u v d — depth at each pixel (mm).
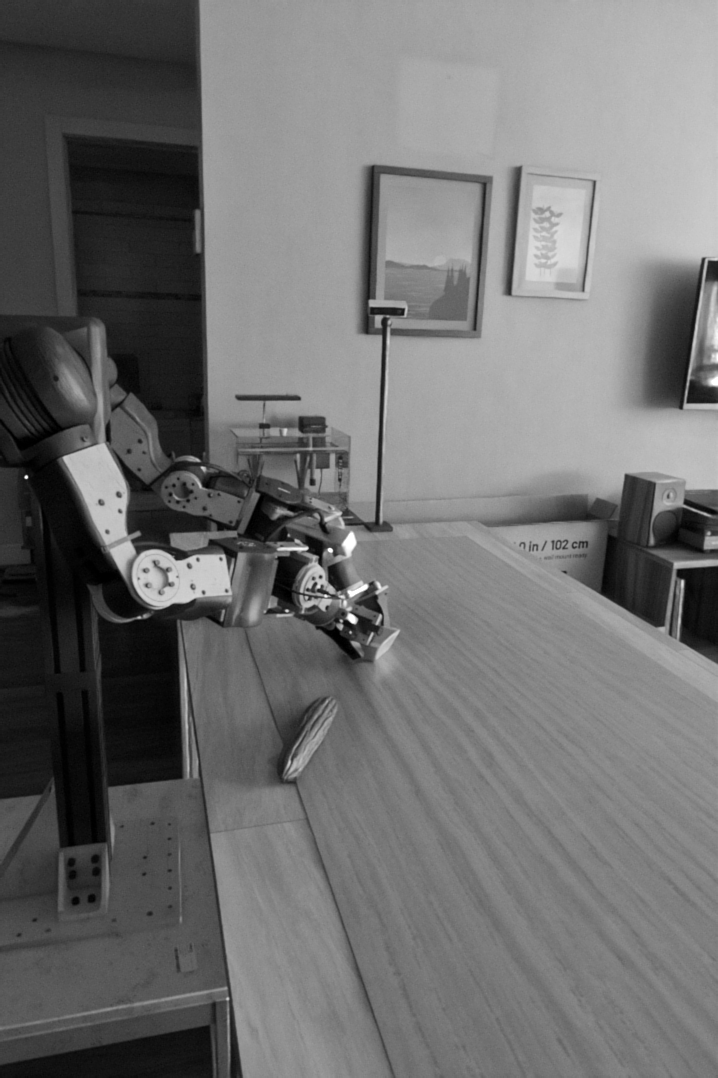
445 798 801
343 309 2372
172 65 3464
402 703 1001
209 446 2360
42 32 3144
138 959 929
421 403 2531
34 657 2817
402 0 2189
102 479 728
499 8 2274
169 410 6434
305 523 951
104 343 898
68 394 699
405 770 850
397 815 771
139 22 3006
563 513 2760
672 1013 555
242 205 2205
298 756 820
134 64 3419
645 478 2537
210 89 2103
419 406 2532
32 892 1010
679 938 624
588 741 922
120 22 3012
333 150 2240
